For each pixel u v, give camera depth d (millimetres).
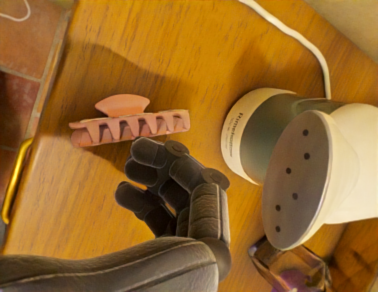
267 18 288
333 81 370
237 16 276
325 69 349
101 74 234
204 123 296
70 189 251
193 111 285
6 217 325
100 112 243
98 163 256
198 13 256
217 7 263
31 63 954
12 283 60
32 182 234
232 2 269
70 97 228
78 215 262
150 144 153
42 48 956
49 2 926
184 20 252
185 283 90
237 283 405
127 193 172
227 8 268
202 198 135
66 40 217
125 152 265
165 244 96
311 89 355
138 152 151
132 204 174
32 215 242
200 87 281
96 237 278
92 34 222
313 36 330
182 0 246
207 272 98
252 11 282
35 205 241
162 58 254
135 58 243
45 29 944
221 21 269
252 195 364
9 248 242
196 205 133
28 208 239
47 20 939
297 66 332
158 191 175
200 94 283
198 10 256
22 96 972
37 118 1014
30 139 313
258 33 293
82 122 200
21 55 935
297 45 323
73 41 217
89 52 224
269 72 316
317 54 335
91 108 238
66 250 267
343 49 360
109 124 205
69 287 67
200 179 148
